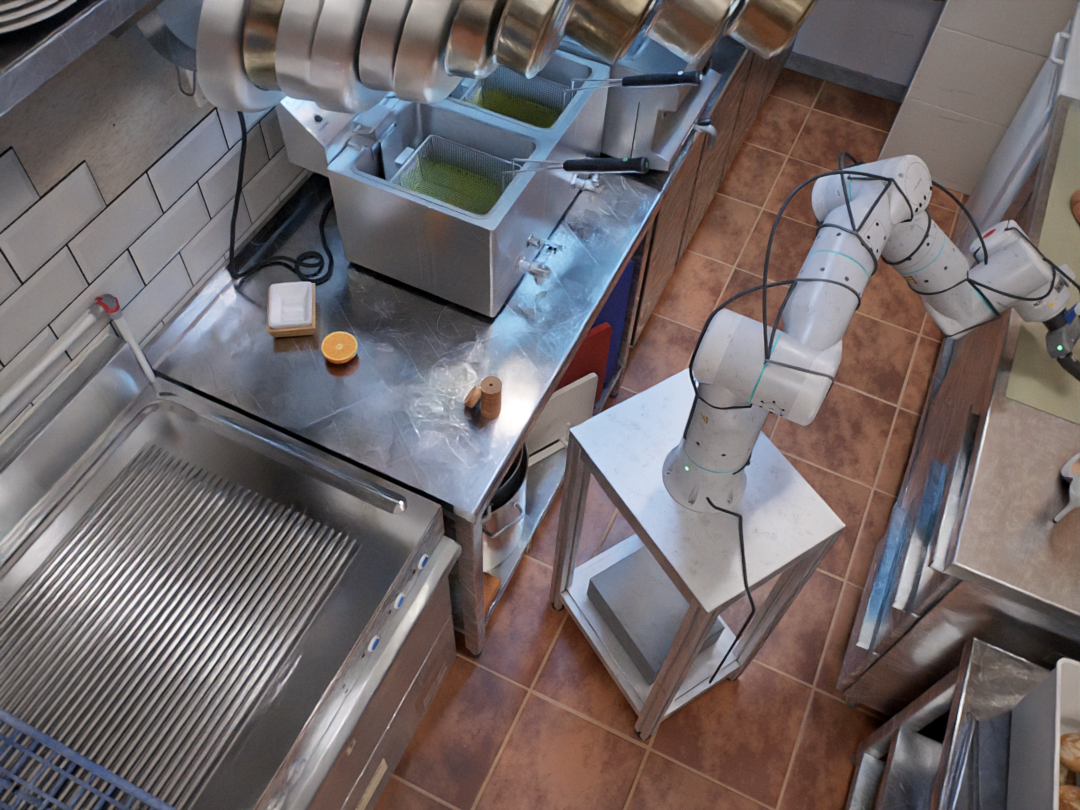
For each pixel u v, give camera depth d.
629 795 2.215
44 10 0.993
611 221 2.127
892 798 1.895
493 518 2.098
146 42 1.523
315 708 1.447
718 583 1.597
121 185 1.595
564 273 2.028
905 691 2.067
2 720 1.395
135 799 1.359
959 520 1.676
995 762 1.556
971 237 2.900
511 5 1.083
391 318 1.933
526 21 1.090
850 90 3.831
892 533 2.209
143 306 1.760
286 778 1.441
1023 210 2.597
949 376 2.557
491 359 1.883
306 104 1.753
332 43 1.200
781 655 2.429
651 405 1.806
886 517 2.680
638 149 2.169
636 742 2.287
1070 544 1.642
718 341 1.372
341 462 1.703
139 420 1.733
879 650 1.977
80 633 1.498
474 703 2.323
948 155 3.404
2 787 1.352
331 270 1.993
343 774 1.750
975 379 2.225
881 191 1.469
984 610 1.691
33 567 1.559
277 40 1.222
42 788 1.360
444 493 1.701
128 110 1.544
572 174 2.057
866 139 3.654
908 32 3.567
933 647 1.869
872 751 2.153
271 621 1.522
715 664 2.255
